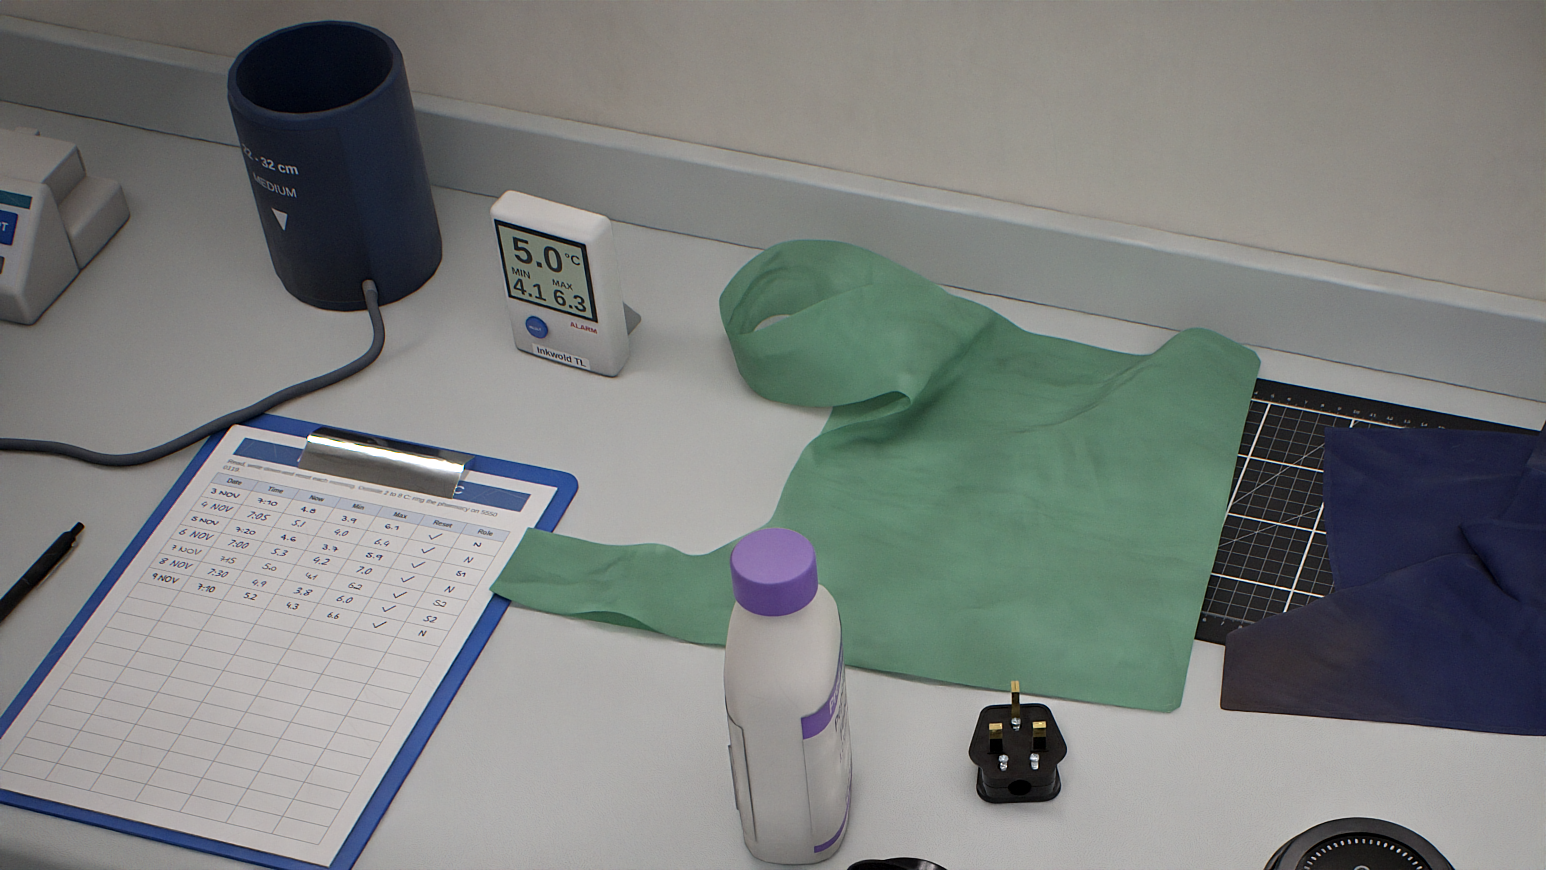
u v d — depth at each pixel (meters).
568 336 1.553
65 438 1.549
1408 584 1.409
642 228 1.661
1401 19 1.389
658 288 1.620
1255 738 1.356
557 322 1.548
